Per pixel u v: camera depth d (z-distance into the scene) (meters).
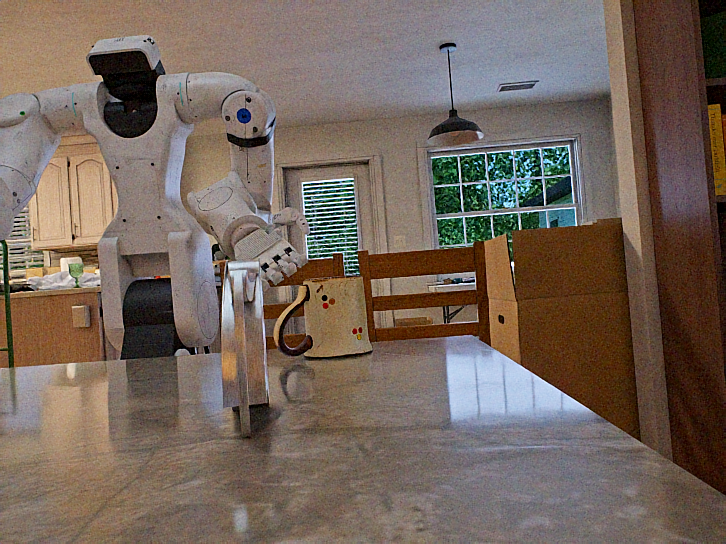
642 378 1.717
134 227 1.129
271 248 0.780
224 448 0.297
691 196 1.416
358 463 0.255
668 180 1.525
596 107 5.337
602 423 0.290
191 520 0.204
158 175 1.114
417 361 0.561
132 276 1.179
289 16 3.270
